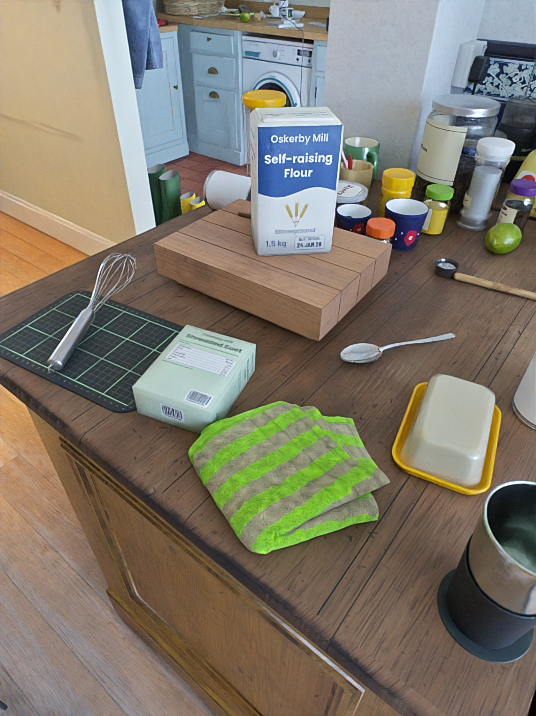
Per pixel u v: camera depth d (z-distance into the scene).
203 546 0.466
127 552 0.870
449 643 0.392
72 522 1.407
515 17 1.086
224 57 3.329
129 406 0.587
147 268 0.845
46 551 1.339
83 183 2.327
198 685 1.010
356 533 0.465
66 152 2.282
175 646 0.968
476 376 0.639
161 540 0.686
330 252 0.741
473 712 0.357
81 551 1.340
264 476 0.477
